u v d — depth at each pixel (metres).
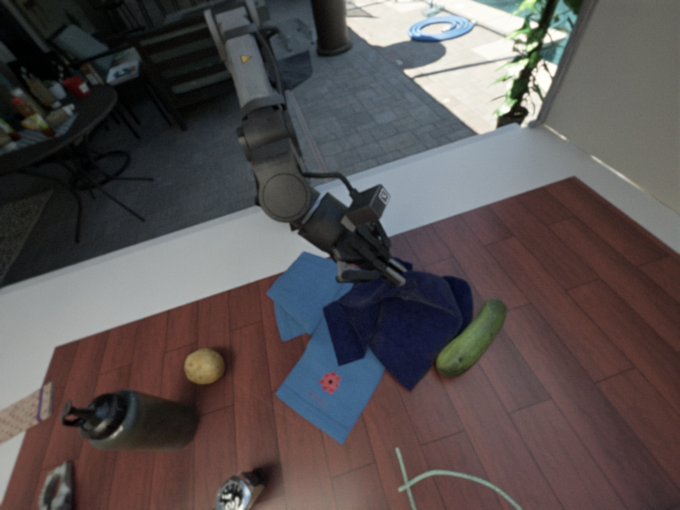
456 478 0.384
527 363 0.451
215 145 2.584
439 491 0.379
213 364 0.483
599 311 0.478
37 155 1.418
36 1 4.590
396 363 0.463
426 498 0.377
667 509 0.334
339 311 0.543
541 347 0.461
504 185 0.683
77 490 0.452
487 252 0.582
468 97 2.341
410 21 3.623
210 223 0.788
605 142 0.650
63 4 5.273
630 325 0.457
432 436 0.416
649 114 0.555
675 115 0.518
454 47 2.950
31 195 2.627
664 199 0.576
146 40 2.250
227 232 0.750
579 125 0.696
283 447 0.440
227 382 0.515
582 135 0.696
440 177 0.736
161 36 2.252
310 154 2.241
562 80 0.696
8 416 0.539
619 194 0.611
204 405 0.497
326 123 2.482
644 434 0.377
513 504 0.357
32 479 0.473
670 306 0.463
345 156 2.146
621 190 0.616
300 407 0.467
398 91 2.597
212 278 0.666
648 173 0.588
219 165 2.372
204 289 0.651
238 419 0.475
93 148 2.995
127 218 2.154
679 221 0.550
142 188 2.370
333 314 0.543
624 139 0.611
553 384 0.428
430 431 0.420
